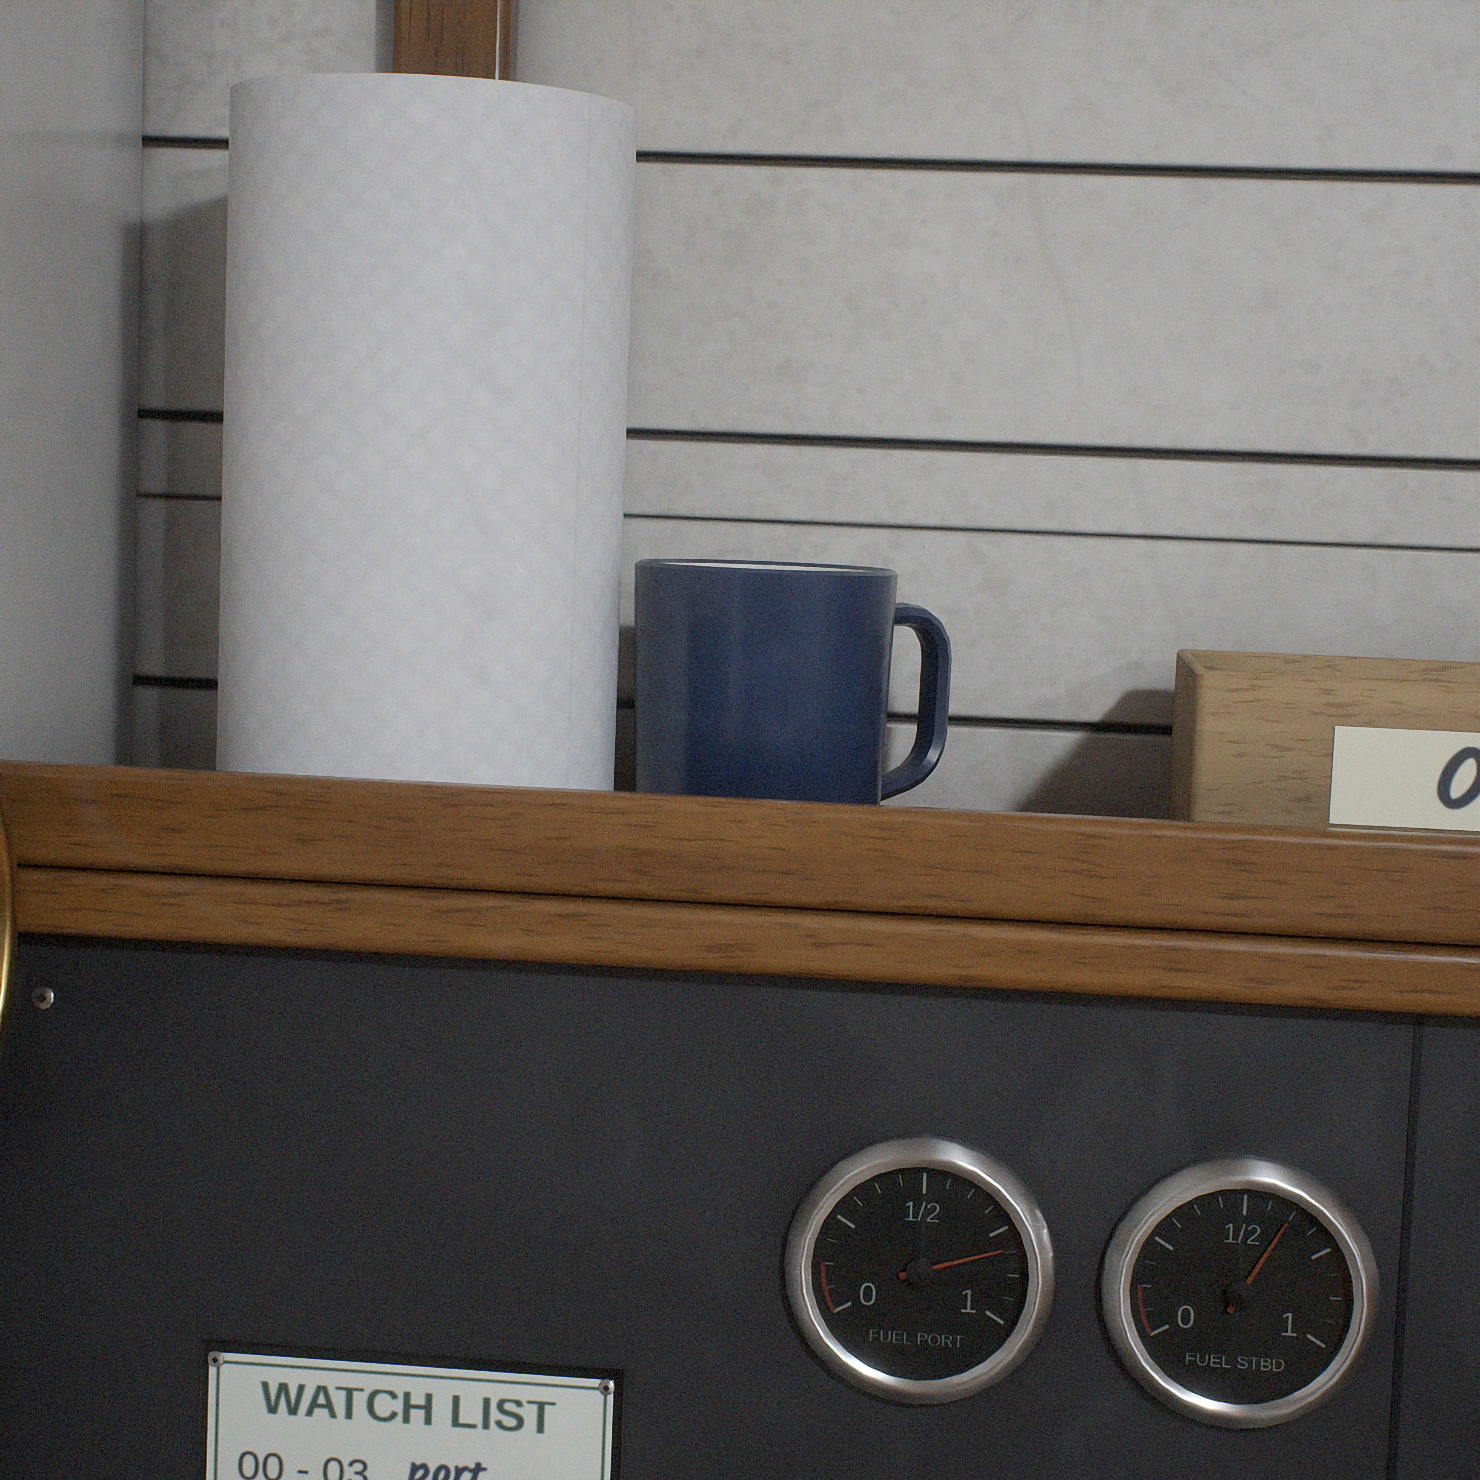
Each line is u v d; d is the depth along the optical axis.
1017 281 0.934
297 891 0.792
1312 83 0.918
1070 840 0.767
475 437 0.804
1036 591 0.942
